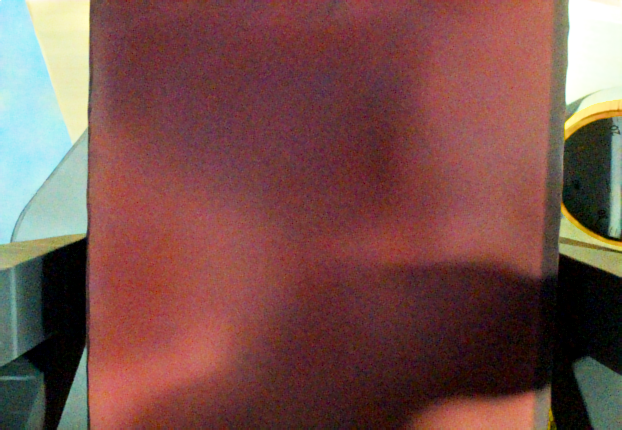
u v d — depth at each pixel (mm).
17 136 994
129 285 151
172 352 151
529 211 150
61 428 438
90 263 150
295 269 150
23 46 1115
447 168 149
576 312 154
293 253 150
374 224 150
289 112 149
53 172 424
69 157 429
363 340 151
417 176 150
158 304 151
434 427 151
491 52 149
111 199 151
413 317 151
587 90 345
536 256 150
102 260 151
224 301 151
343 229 150
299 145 150
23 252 158
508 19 148
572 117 340
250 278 151
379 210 150
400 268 150
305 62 149
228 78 149
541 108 149
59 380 165
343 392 151
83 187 418
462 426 151
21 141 987
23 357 161
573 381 155
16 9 1179
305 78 149
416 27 149
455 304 150
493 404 151
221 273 151
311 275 150
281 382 151
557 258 151
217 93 149
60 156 956
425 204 150
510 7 148
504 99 149
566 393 157
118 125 150
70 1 510
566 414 157
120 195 151
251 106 149
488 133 149
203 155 150
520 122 149
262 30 149
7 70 1086
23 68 1082
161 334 151
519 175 150
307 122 149
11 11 1178
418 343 151
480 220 150
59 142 972
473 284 150
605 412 149
